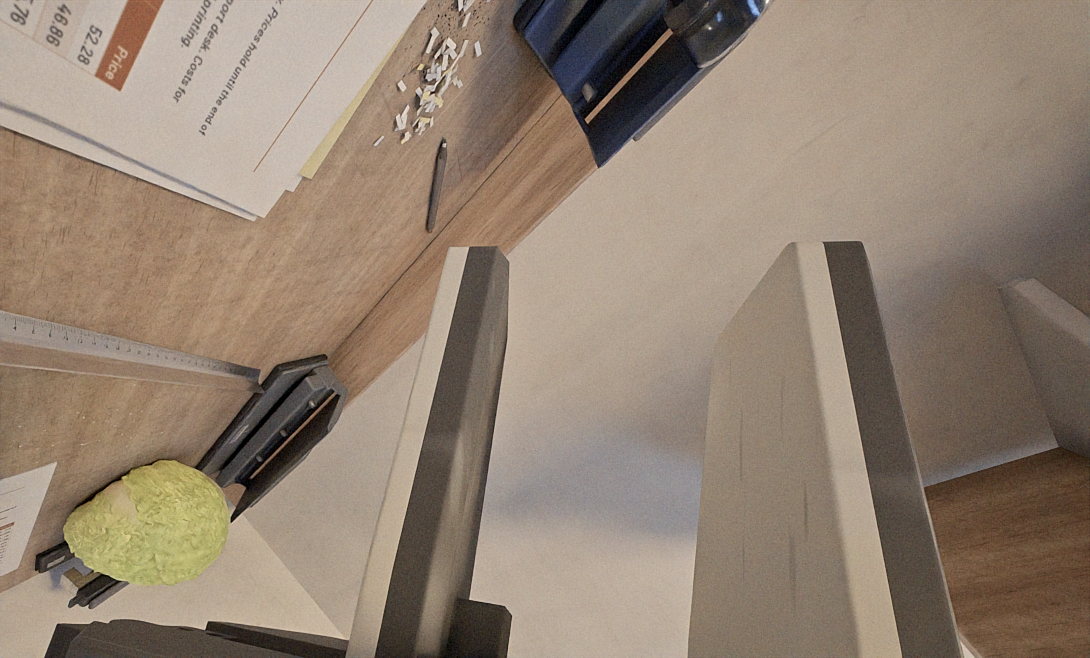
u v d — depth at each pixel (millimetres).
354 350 601
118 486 479
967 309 360
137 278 250
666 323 454
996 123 311
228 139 202
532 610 730
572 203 439
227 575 883
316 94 212
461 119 319
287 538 933
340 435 725
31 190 172
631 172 409
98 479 471
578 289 474
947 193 336
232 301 335
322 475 791
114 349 285
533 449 588
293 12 171
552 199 422
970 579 318
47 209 183
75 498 476
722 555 57
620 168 411
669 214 411
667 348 465
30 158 162
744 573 51
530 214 436
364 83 225
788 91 345
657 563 590
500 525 673
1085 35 281
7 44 127
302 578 983
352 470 752
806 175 362
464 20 235
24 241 189
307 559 939
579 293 475
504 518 663
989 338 362
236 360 432
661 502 548
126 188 198
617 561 615
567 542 636
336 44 195
